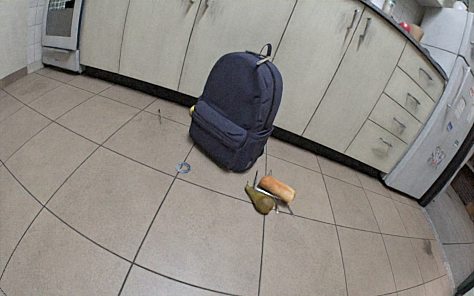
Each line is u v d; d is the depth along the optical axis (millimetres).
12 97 561
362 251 599
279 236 581
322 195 820
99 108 793
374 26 618
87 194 457
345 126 929
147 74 921
